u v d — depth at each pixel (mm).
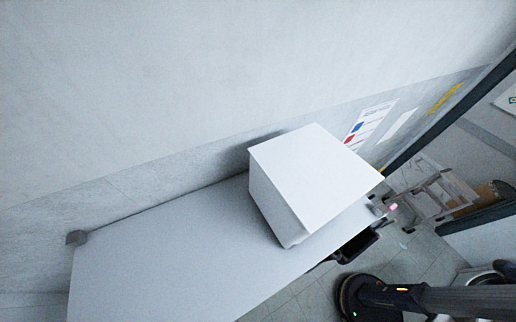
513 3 592
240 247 400
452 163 2495
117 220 431
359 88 519
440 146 2574
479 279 1377
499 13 599
